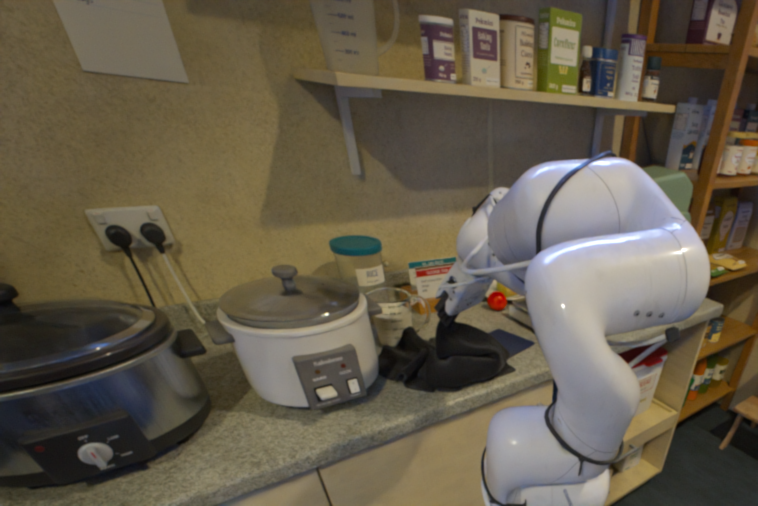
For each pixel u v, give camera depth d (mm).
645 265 358
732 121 1633
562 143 1402
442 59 905
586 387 373
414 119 1096
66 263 840
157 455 713
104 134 788
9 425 556
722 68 1237
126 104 787
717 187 1428
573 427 439
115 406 618
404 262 1270
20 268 806
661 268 363
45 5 684
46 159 761
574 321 340
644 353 499
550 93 1045
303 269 1109
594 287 345
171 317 969
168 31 773
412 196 1189
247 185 954
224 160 909
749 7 1133
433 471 994
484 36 934
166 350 665
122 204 848
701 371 2286
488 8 1072
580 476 504
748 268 1906
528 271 354
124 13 734
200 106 847
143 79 785
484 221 620
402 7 967
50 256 823
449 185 1238
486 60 961
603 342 359
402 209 1190
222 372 915
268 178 971
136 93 788
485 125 1216
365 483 882
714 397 2453
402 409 866
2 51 681
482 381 971
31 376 542
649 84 1278
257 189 968
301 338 725
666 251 365
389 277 1240
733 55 1200
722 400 2700
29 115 727
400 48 1002
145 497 645
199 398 737
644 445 2005
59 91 734
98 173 808
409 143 1117
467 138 1203
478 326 1187
